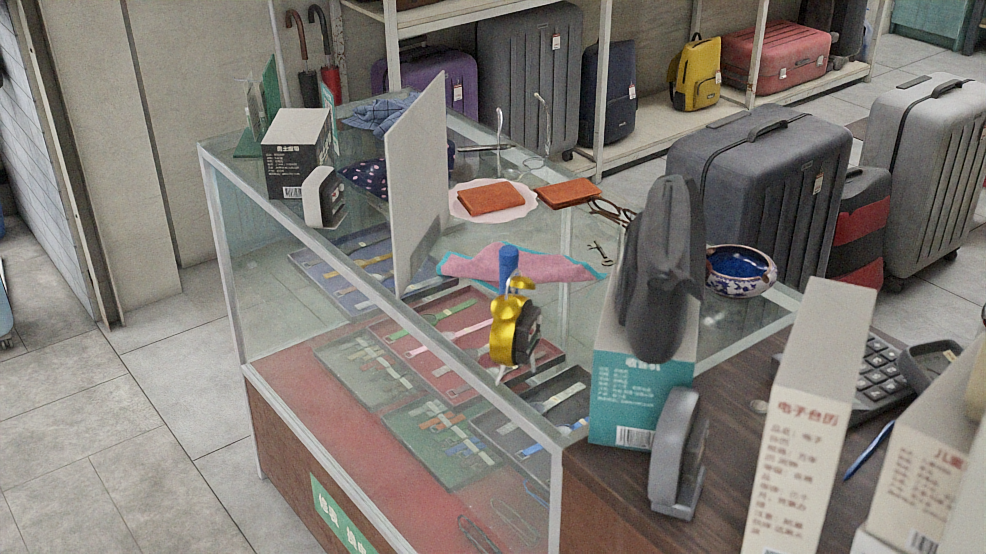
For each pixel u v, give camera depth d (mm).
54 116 2759
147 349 3020
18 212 3802
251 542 2339
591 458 1188
